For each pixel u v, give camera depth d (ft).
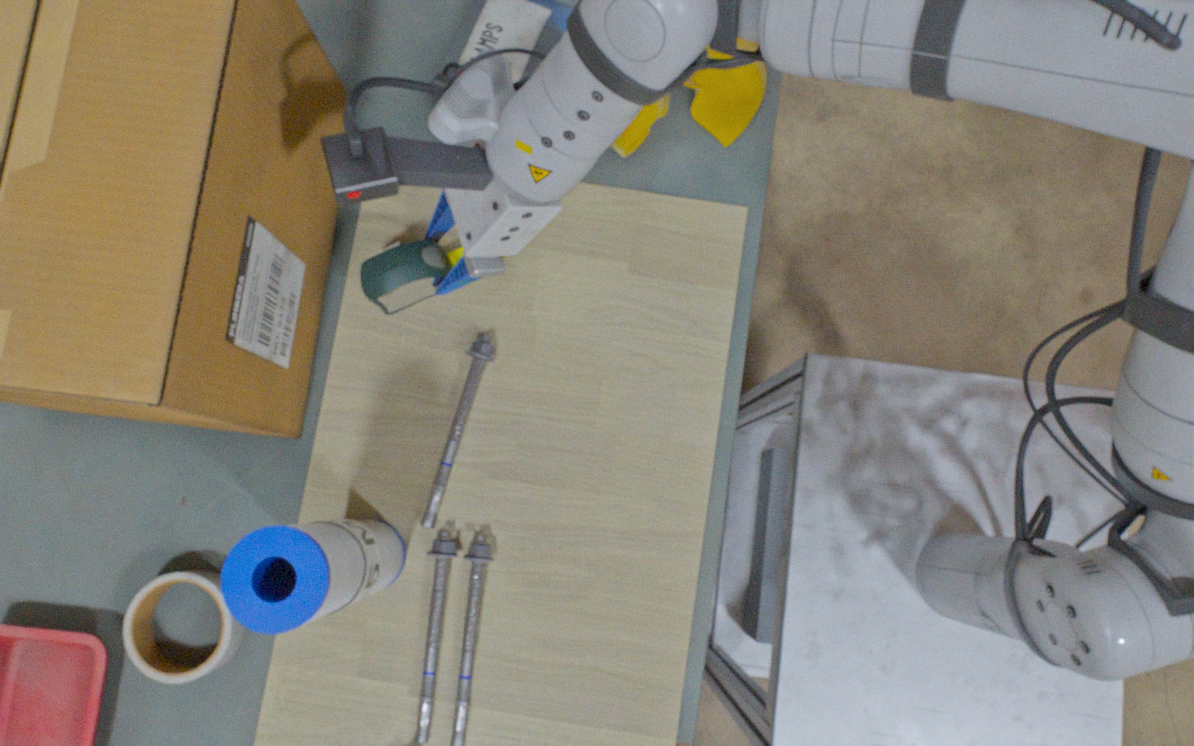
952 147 5.697
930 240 5.611
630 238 2.691
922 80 1.460
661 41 1.582
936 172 5.674
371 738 2.487
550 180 2.016
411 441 2.604
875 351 5.510
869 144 5.700
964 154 5.691
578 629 2.529
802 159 5.685
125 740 2.492
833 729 3.023
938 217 5.632
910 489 3.137
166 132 1.780
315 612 1.743
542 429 2.609
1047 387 2.042
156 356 1.716
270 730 2.490
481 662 2.516
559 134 1.899
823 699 3.037
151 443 2.609
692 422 2.613
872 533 3.116
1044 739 3.019
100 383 1.708
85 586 2.551
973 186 5.661
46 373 1.710
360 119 2.750
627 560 2.556
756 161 2.731
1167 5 1.229
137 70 1.798
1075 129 5.715
